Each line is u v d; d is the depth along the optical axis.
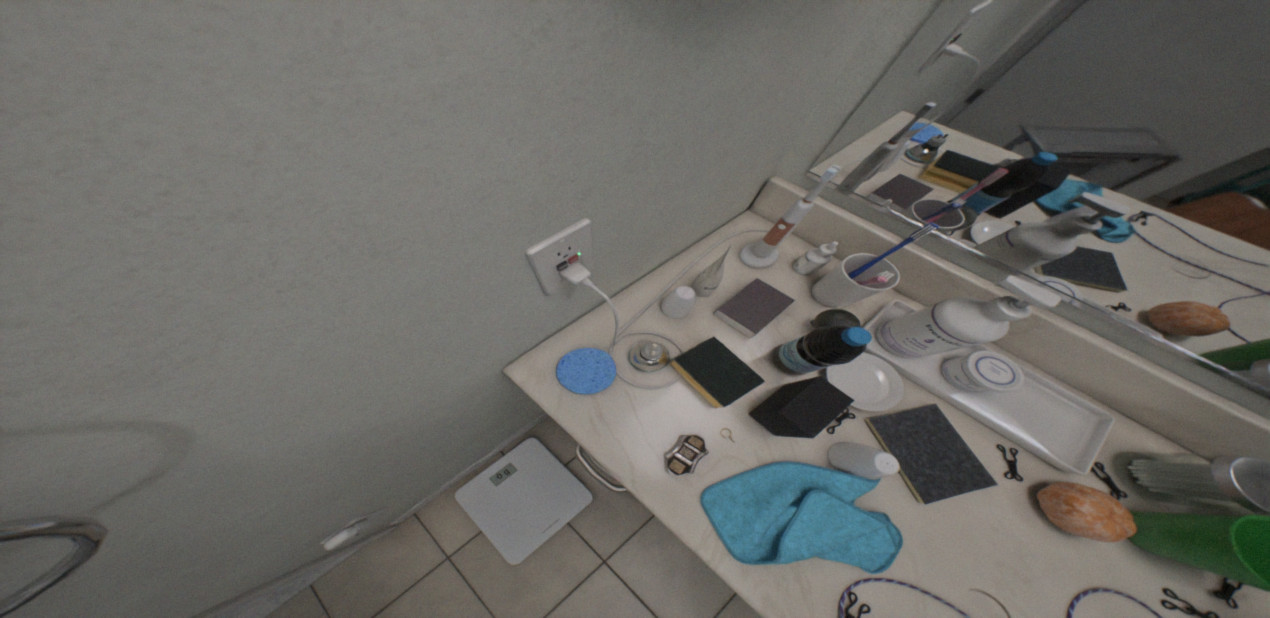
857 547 0.404
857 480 0.428
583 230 0.338
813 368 0.465
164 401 0.201
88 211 0.120
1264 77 0.260
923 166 0.450
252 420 0.264
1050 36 0.310
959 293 0.529
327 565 1.043
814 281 0.611
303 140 0.143
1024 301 0.385
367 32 0.128
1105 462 0.470
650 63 0.227
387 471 0.593
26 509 0.201
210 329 0.183
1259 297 0.342
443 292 0.286
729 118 0.353
